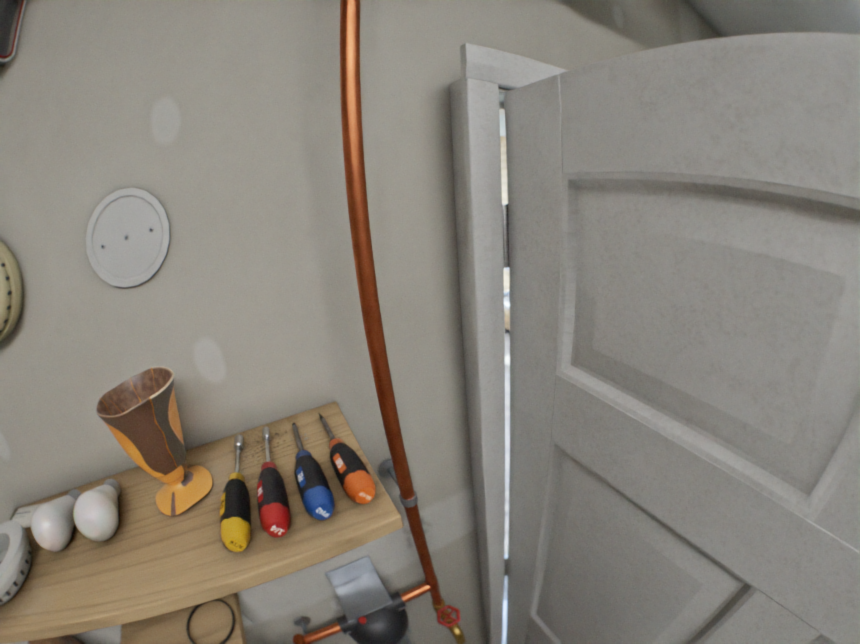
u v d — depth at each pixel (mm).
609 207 322
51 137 139
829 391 182
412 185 442
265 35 251
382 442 564
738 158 192
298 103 315
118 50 149
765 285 210
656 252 289
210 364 366
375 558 648
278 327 407
